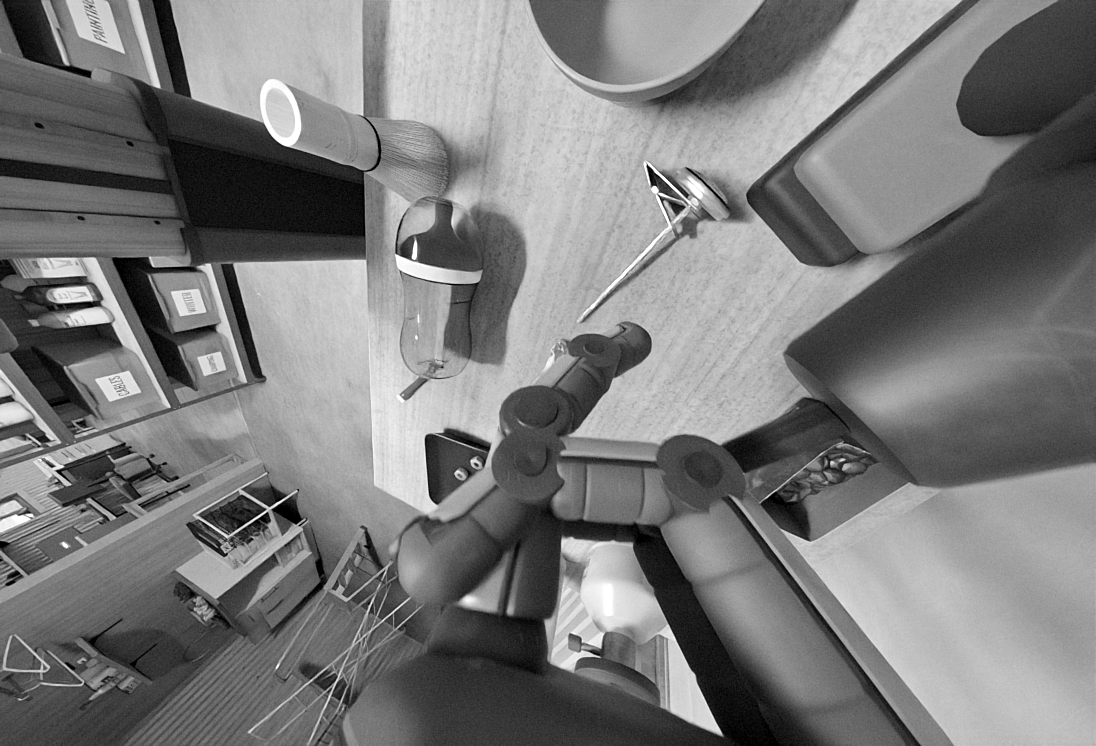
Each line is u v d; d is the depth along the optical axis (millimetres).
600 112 192
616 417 291
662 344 246
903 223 122
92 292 1327
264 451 2754
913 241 171
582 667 268
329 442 2262
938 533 222
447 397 356
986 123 98
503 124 212
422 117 228
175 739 2706
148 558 2264
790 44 153
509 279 264
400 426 412
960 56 99
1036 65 77
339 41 1009
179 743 2698
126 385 1524
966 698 175
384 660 3670
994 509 208
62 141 274
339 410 2019
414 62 213
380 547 2856
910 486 231
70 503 3334
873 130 113
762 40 156
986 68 92
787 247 185
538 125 206
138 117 309
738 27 119
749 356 228
